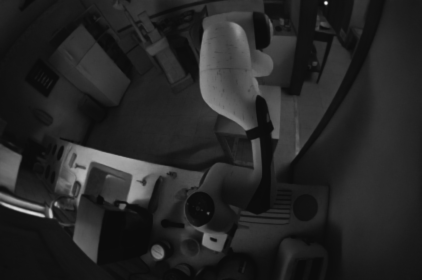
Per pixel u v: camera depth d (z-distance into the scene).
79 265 0.143
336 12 1.760
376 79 0.256
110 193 1.060
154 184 0.805
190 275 0.515
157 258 0.560
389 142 0.217
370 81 0.288
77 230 0.432
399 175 0.166
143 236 0.652
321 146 0.734
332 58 1.883
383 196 0.211
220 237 0.361
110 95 2.449
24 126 1.303
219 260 0.565
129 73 3.137
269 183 0.292
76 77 1.921
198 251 0.564
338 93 0.507
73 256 0.155
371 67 0.269
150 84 2.673
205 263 0.572
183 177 0.779
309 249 0.355
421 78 0.084
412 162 0.128
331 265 0.339
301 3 0.798
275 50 1.422
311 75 1.858
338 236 0.377
